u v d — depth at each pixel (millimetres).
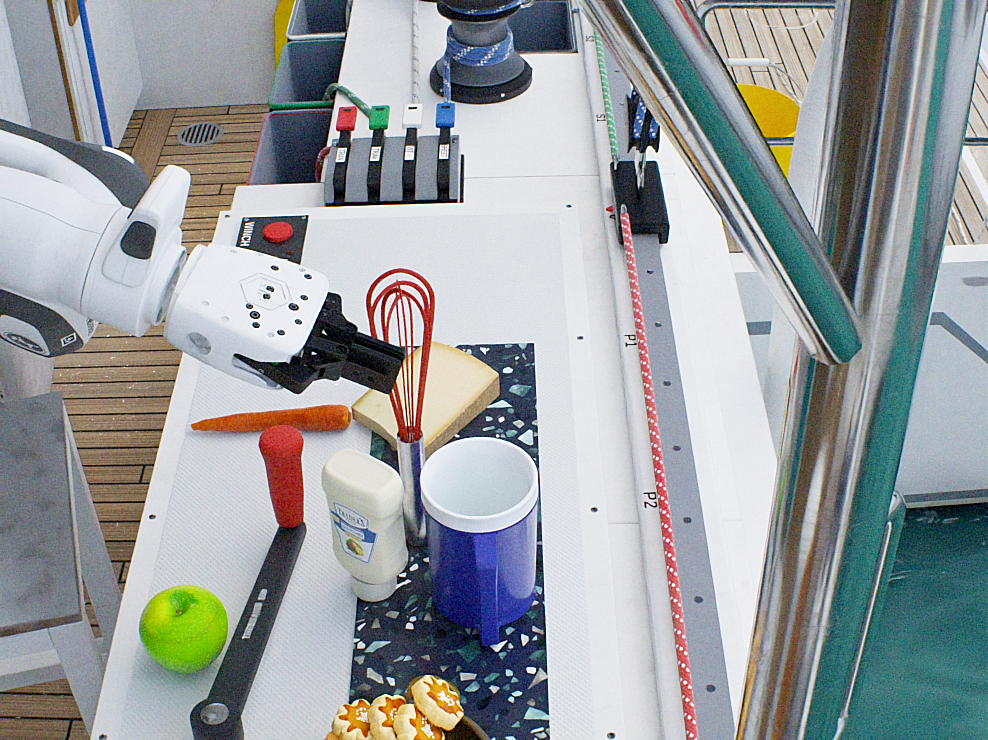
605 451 1482
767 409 1905
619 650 1277
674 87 312
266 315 1019
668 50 299
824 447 516
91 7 3203
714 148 338
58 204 1010
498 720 1164
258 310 1020
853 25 416
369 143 1879
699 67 310
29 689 2248
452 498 1248
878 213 447
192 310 1005
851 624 582
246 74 3677
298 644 1236
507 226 1730
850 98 430
